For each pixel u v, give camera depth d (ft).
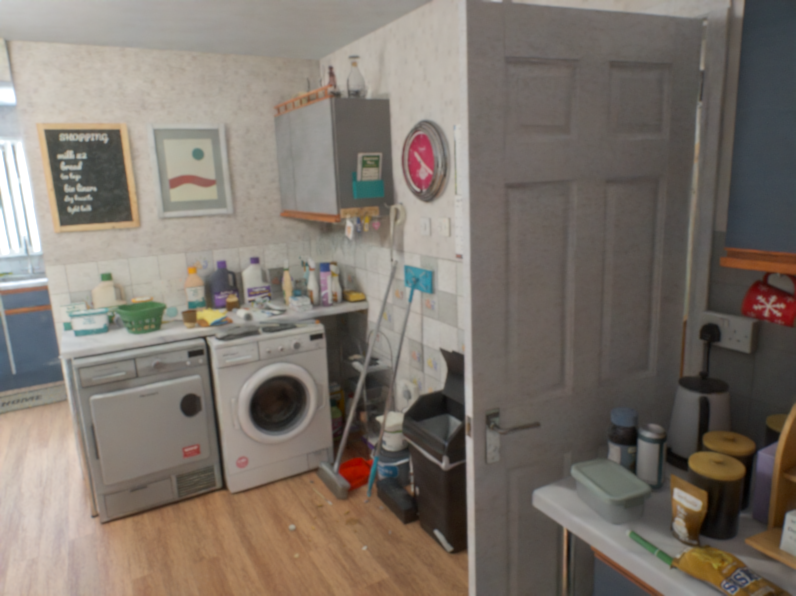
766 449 4.050
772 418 4.621
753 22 3.627
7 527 9.329
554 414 5.074
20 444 12.365
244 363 9.665
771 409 4.882
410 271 9.505
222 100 10.887
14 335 15.415
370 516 9.193
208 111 10.796
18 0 7.254
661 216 5.156
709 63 4.907
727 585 3.355
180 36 9.373
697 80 5.012
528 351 4.843
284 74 11.384
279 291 12.061
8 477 10.960
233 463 9.852
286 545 8.558
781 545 3.626
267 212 11.672
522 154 4.464
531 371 4.894
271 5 7.924
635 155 4.898
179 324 10.101
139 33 9.077
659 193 5.119
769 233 3.724
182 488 9.807
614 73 4.692
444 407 8.882
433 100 8.372
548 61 4.419
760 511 4.083
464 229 4.471
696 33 4.913
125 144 10.154
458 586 7.555
